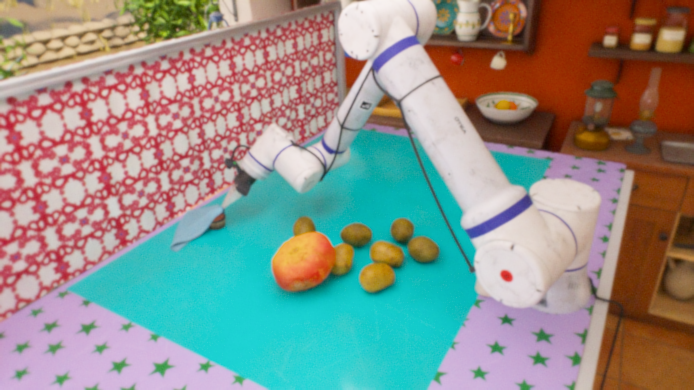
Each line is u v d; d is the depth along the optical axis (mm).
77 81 1338
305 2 2901
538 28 2492
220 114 1825
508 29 2521
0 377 1118
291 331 1208
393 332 1190
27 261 1320
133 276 1434
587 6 2352
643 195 2181
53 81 1245
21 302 1334
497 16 2530
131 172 1534
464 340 1159
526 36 2327
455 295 1301
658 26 2255
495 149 2140
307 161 1532
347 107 1441
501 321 1209
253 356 1141
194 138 1742
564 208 1121
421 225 1615
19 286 1318
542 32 2491
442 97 1072
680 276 2393
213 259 1493
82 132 1380
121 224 1545
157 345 1186
